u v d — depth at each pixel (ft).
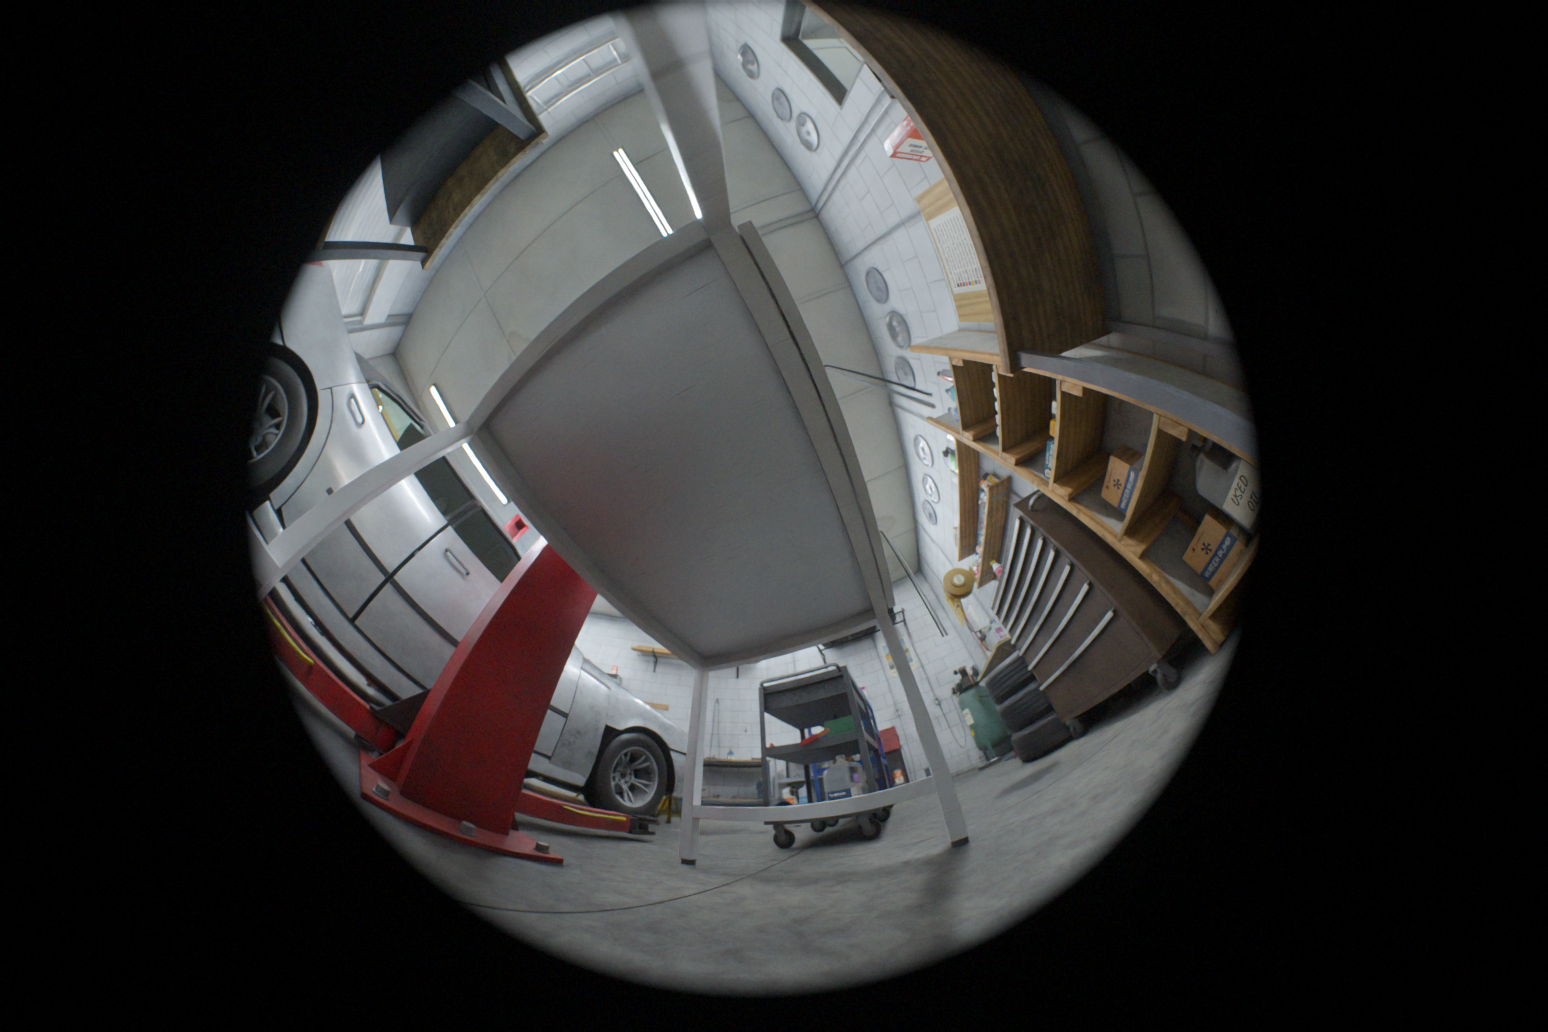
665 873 0.922
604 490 2.199
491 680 1.388
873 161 2.936
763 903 0.546
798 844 2.064
